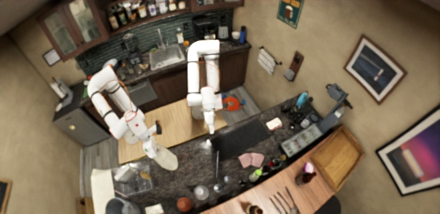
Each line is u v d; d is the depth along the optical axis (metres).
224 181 0.956
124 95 0.945
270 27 1.512
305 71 1.305
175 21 1.834
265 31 1.620
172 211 0.811
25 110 0.785
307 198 0.729
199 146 1.114
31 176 0.649
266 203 0.732
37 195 0.629
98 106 0.702
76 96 1.457
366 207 0.843
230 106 2.441
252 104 2.524
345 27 0.756
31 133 0.823
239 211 0.709
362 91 0.805
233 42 1.993
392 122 0.606
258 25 1.689
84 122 1.541
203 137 1.161
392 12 0.398
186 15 1.838
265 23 1.557
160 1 1.420
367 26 0.597
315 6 0.901
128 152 1.072
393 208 0.556
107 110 0.712
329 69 1.038
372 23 0.554
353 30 0.708
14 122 0.603
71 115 1.342
